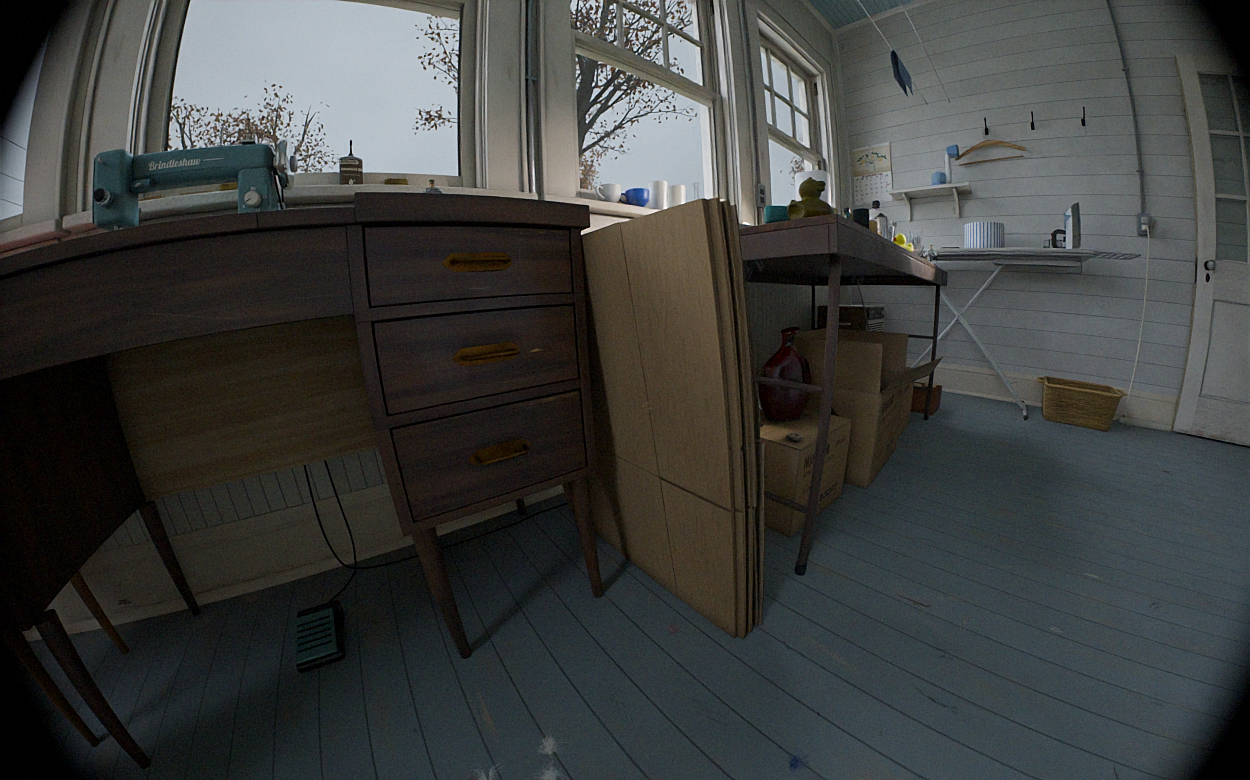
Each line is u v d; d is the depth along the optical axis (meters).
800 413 1.021
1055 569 0.561
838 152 2.169
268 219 0.297
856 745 0.367
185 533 0.534
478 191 0.839
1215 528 0.408
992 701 0.359
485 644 0.592
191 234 0.246
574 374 0.601
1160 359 1.045
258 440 0.614
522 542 0.915
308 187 0.599
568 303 0.574
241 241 0.290
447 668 0.531
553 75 0.932
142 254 0.218
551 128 0.967
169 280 0.244
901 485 1.052
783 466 0.863
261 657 0.464
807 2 1.775
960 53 1.496
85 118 0.252
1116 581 0.456
